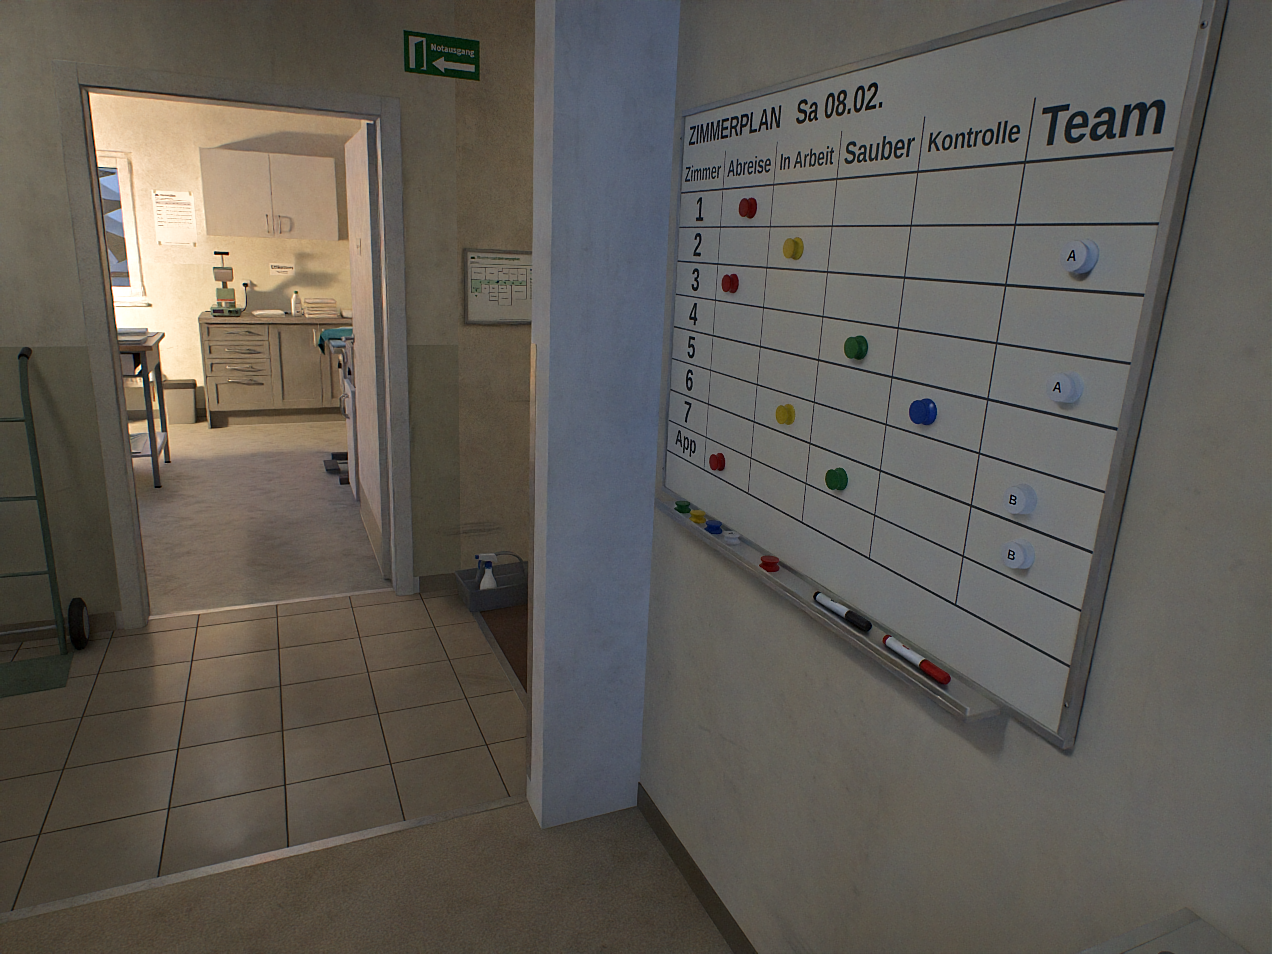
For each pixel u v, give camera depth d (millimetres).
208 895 2046
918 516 1271
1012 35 1058
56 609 3075
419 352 3570
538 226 1994
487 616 3636
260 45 3054
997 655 1147
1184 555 918
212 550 4239
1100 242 966
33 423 2900
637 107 1914
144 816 2310
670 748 2213
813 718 1595
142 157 6571
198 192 6784
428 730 2774
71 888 2048
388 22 3202
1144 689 972
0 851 2158
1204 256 878
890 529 1331
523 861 2206
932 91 1188
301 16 3082
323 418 7190
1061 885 1097
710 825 2027
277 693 2955
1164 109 888
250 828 2282
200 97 3021
